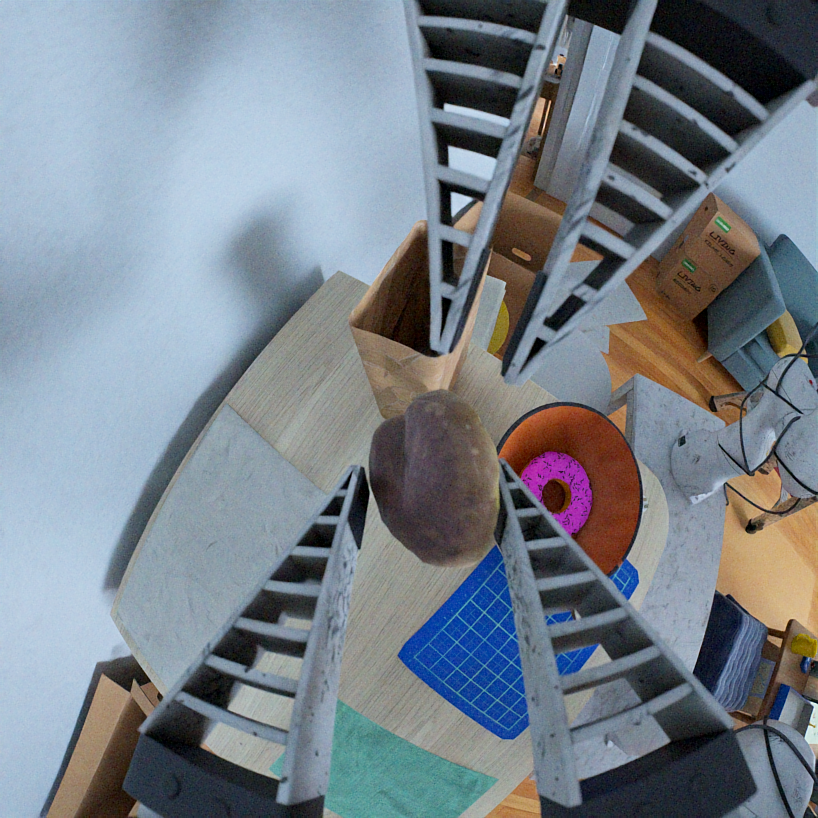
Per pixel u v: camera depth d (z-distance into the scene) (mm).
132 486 341
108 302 204
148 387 315
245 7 98
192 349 363
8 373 104
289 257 440
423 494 76
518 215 987
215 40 109
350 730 258
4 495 114
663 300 1430
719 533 488
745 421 351
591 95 939
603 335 1311
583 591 58
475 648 300
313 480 368
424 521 78
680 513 515
